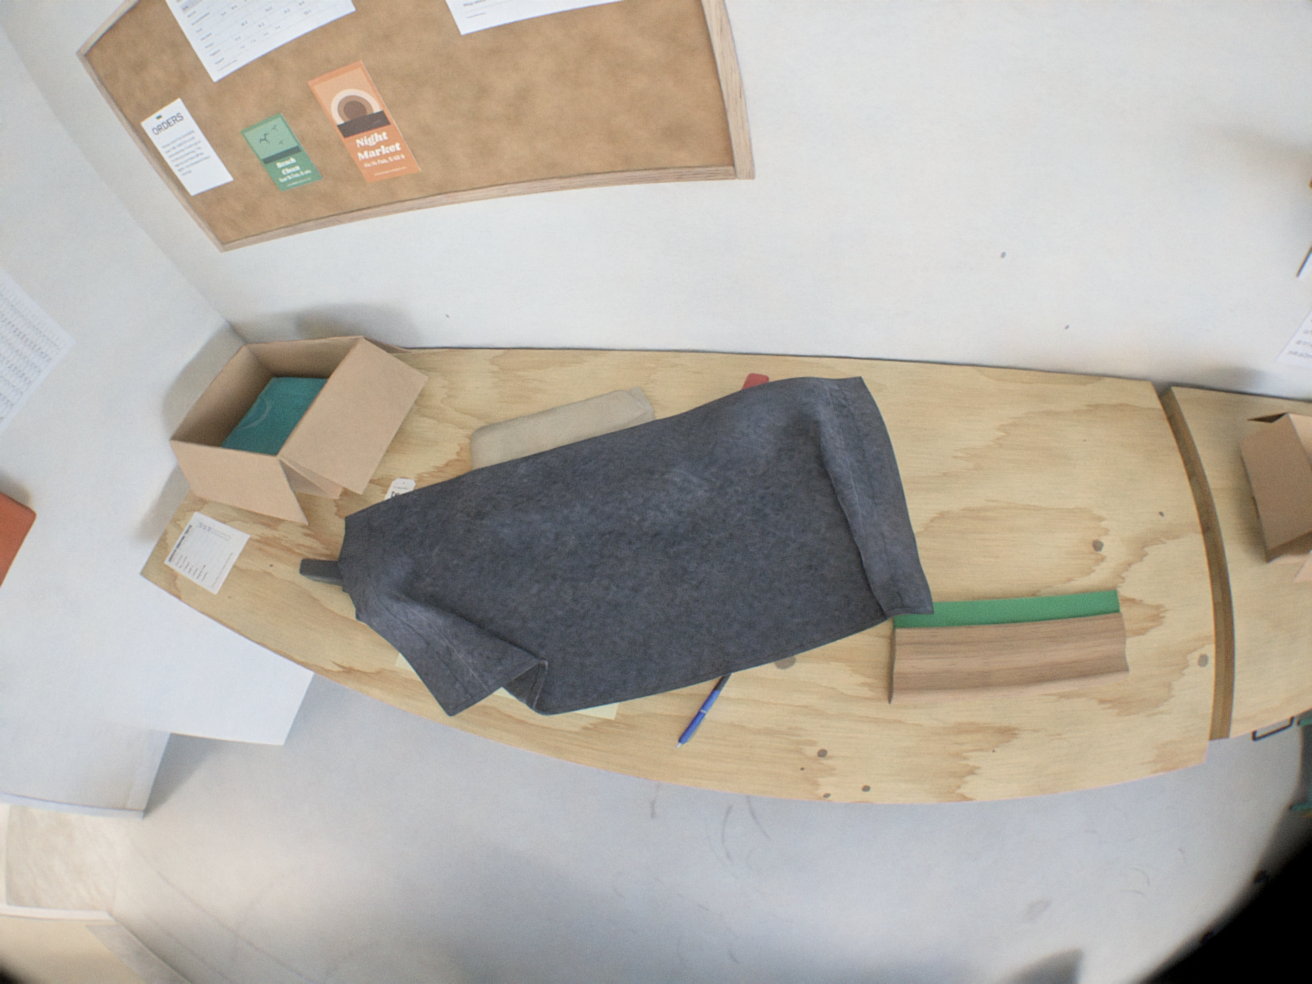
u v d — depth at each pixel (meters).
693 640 0.563
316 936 0.716
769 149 0.536
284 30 0.462
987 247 0.545
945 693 0.413
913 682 0.438
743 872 0.816
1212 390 0.536
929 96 0.405
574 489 0.738
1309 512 0.233
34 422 0.738
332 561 0.713
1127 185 0.372
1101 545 0.470
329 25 0.458
